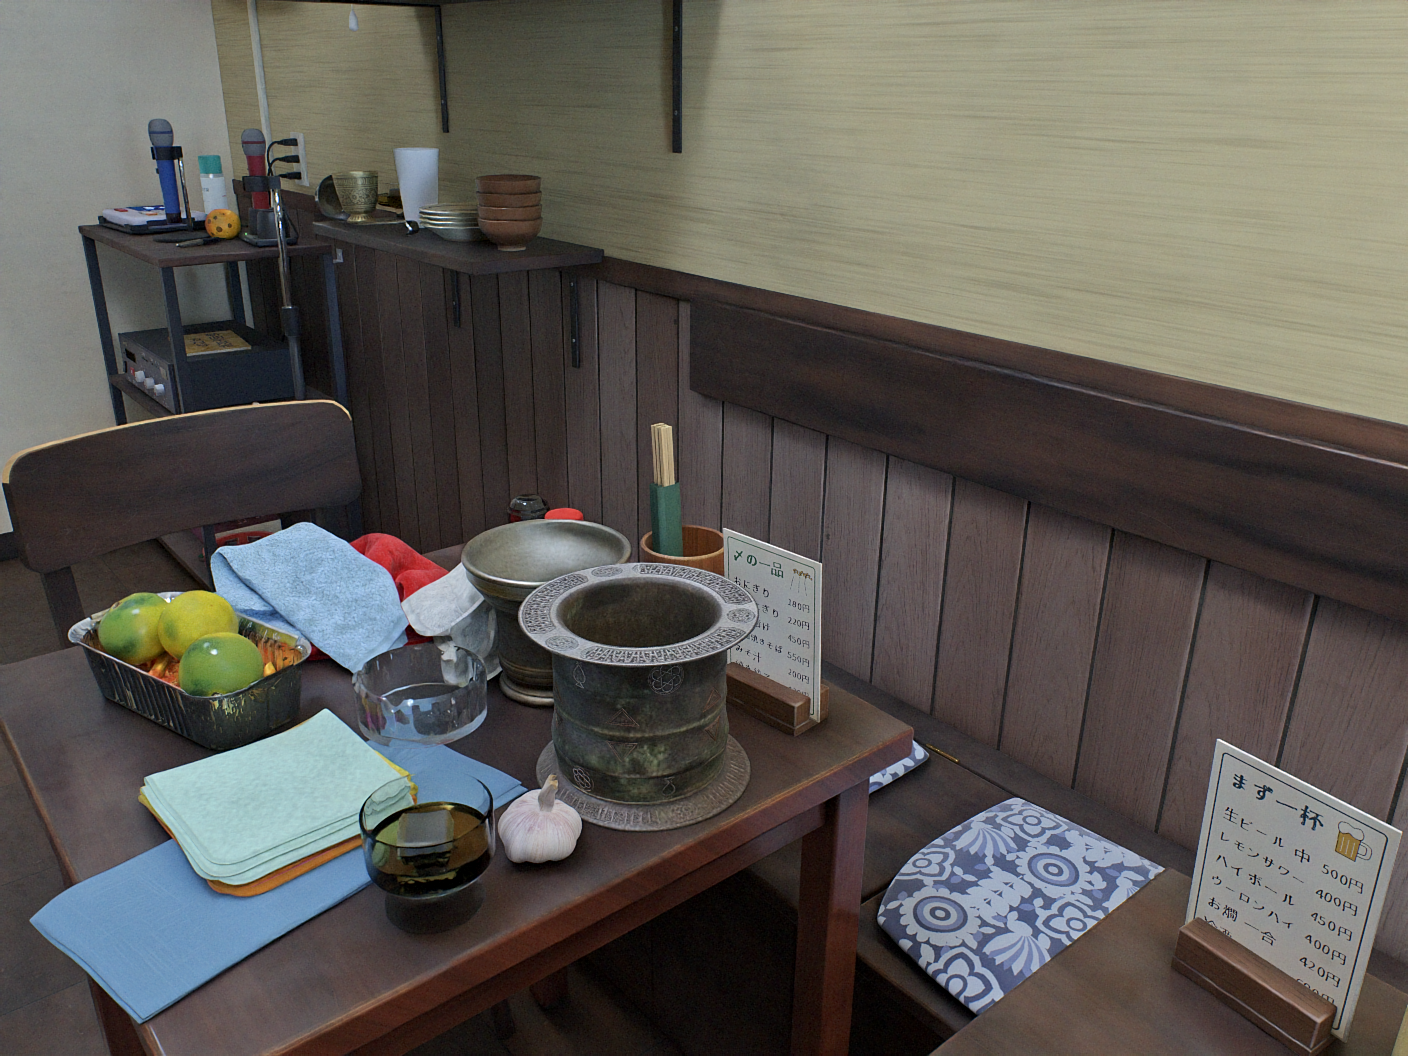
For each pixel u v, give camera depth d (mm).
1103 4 1091
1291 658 1096
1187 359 1108
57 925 719
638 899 790
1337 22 939
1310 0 951
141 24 2823
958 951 1038
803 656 931
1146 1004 669
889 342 1382
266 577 1067
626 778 817
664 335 1749
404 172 1996
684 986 1398
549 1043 1512
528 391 2109
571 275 1899
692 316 1652
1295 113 980
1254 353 1056
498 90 1953
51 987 1590
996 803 1308
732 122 1525
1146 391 1142
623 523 1962
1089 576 1253
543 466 2130
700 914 1329
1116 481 1176
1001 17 1178
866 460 1477
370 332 2604
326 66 2463
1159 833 1259
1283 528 1052
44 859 1850
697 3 1524
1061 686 1317
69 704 970
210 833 769
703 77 1549
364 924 724
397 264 2414
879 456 1458
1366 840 590
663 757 816
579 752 827
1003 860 1158
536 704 975
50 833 812
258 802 803
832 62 1367
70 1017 1540
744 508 1695
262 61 2734
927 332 1342
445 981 694
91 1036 1510
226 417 1464
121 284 2968
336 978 680
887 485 1459
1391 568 986
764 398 1572
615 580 896
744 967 1281
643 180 1701
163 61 2879
